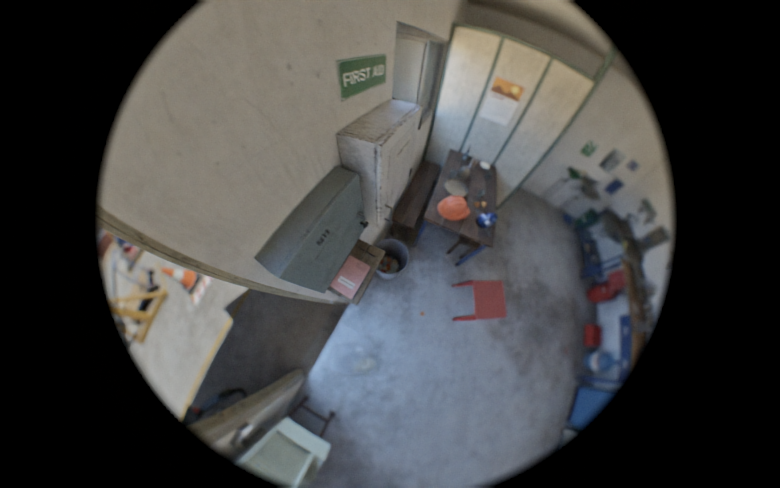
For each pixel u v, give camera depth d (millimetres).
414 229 2109
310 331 1400
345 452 703
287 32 163
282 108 253
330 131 416
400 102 601
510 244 2014
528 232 2132
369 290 1678
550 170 2109
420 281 1746
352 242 701
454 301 1620
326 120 381
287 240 364
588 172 1661
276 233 373
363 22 273
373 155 446
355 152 467
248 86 172
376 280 1741
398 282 1736
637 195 1064
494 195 1517
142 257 1447
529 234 2112
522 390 984
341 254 634
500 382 1085
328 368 1211
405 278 1762
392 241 1535
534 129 1230
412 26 469
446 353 1320
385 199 678
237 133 198
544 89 897
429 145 2073
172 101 86
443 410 983
